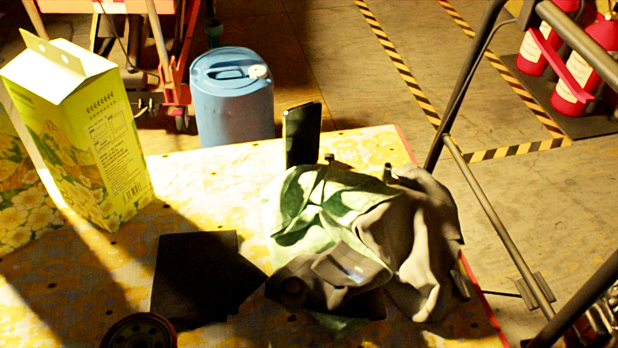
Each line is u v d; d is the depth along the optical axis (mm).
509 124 2092
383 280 811
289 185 947
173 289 811
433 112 2132
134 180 880
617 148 2007
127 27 2533
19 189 798
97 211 855
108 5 1691
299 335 772
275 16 2641
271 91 1683
